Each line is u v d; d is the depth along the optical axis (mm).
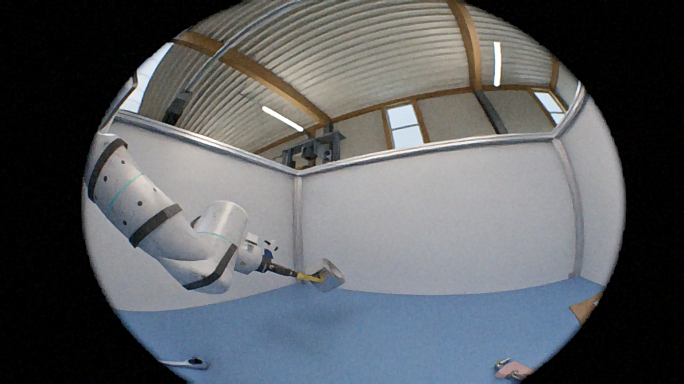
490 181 740
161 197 165
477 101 4181
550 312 268
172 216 173
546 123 3020
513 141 685
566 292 322
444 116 4675
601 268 192
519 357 145
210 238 235
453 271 752
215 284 197
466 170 802
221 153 762
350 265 995
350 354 341
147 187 142
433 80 4242
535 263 564
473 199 769
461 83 4201
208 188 697
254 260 381
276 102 5357
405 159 956
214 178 728
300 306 703
